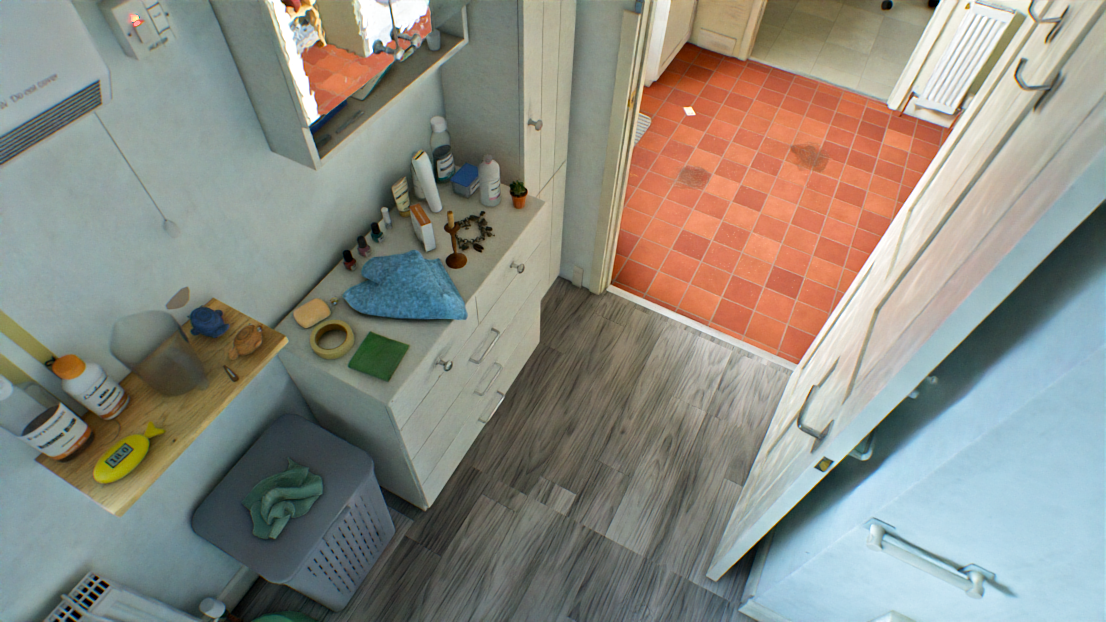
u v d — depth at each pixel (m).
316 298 1.621
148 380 1.243
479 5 1.569
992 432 0.941
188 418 1.199
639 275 2.865
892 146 3.551
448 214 1.595
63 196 0.998
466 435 2.149
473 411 2.113
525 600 2.013
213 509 1.570
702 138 3.491
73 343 1.116
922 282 1.142
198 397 1.227
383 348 1.553
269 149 1.354
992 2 3.155
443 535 2.122
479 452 2.310
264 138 1.329
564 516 2.184
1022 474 0.976
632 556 2.114
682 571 2.093
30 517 1.175
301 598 1.977
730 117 3.623
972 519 1.120
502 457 2.303
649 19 1.795
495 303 1.885
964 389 1.091
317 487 1.591
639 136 3.462
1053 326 0.884
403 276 1.618
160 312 1.263
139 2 0.952
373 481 1.730
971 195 1.093
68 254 1.043
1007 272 0.781
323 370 1.520
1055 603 1.188
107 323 1.163
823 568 1.545
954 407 1.100
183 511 1.570
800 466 1.405
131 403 1.211
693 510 2.221
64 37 0.814
